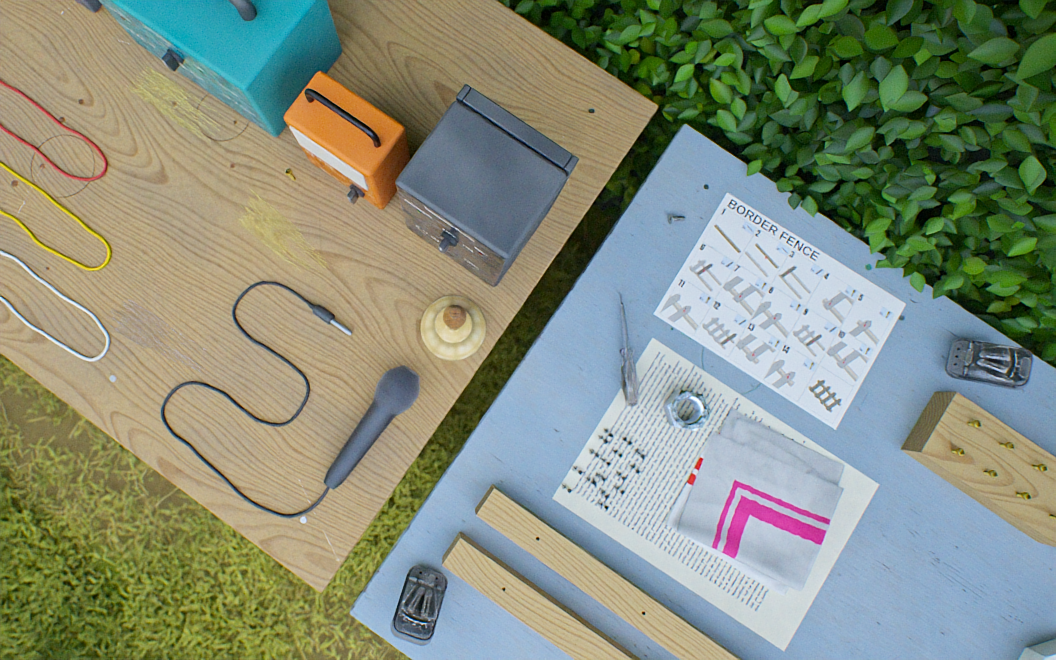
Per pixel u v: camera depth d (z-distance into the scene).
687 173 0.901
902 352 0.872
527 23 0.926
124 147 0.904
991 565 0.840
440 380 0.867
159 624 1.521
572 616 0.801
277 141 0.905
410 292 0.881
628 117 0.910
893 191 0.769
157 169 0.901
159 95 0.913
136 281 0.882
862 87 0.662
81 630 1.527
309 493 0.850
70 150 0.904
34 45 0.922
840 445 0.858
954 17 0.581
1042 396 0.865
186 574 1.547
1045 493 0.814
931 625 0.831
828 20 0.637
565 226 0.892
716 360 0.871
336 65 0.919
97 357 0.866
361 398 0.864
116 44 0.922
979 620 0.832
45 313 0.877
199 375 0.868
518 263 0.886
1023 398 0.865
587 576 0.801
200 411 0.862
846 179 0.812
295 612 1.538
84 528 1.537
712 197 0.897
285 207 0.894
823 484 0.842
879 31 0.585
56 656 1.492
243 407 0.863
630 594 0.799
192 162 0.902
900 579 0.838
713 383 0.867
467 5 0.929
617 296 0.881
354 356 0.871
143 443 0.857
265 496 0.849
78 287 0.881
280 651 1.517
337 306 0.879
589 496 0.849
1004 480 0.815
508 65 0.919
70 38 0.923
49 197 0.892
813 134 0.835
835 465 0.850
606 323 0.876
